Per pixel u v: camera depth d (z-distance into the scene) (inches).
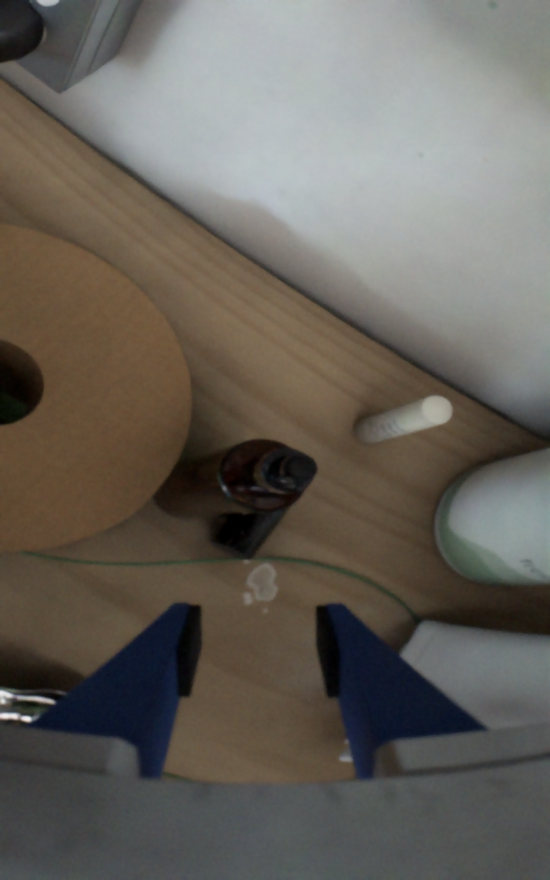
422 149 15.90
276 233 19.92
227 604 13.67
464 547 15.25
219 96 18.06
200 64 17.79
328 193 18.05
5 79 22.42
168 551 14.32
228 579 14.18
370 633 3.97
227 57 17.23
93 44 16.98
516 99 14.13
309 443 17.45
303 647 13.22
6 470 12.60
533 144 14.46
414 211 16.99
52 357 14.68
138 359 15.31
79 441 13.56
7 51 16.07
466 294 17.69
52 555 13.41
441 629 13.40
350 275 19.41
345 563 15.23
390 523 16.35
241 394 17.89
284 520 15.71
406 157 16.23
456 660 12.27
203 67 17.79
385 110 15.82
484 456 18.49
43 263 16.13
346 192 17.73
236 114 18.11
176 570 14.01
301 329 19.77
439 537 16.10
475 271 17.11
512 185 15.24
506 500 14.87
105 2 15.63
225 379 18.06
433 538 16.30
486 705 10.58
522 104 14.12
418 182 16.45
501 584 14.92
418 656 12.60
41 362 14.52
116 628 12.48
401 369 19.80
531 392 18.68
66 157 21.06
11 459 12.80
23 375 15.71
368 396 18.91
